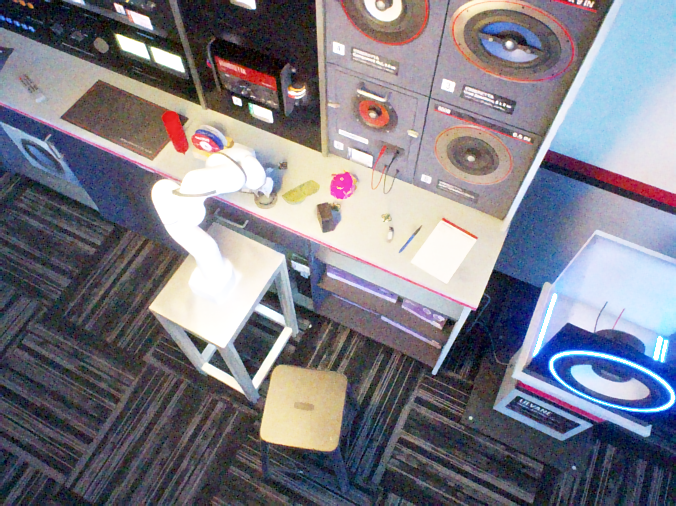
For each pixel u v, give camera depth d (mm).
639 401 1643
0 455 2384
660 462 2340
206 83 2028
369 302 2305
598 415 1821
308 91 1796
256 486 2312
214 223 2024
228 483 2319
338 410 1826
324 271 2380
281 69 1707
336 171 2005
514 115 1481
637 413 1722
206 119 2136
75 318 2698
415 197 1944
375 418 2445
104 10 1940
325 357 2587
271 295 2748
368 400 2485
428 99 1579
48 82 2244
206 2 1682
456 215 1905
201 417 2456
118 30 2010
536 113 1442
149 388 2523
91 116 2145
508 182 1704
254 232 2121
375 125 1778
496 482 2309
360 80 1645
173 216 1514
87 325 2679
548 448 2369
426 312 2197
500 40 1308
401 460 2357
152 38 1952
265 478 2310
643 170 1803
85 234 2937
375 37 1484
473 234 1866
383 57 1528
